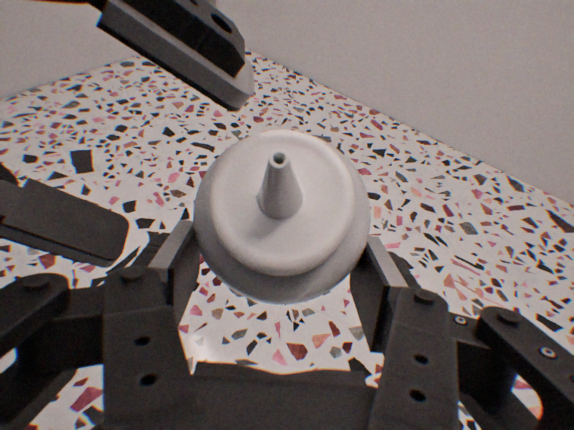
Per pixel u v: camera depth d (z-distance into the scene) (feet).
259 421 0.192
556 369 0.249
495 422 0.284
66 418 1.258
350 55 2.699
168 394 0.178
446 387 0.201
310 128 2.556
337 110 2.747
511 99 2.195
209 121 2.493
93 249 0.447
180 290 0.358
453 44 2.239
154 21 0.285
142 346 0.206
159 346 0.207
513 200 2.257
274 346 1.498
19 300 0.257
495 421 0.285
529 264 1.926
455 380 0.206
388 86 2.638
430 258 1.887
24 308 0.250
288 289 0.371
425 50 2.357
